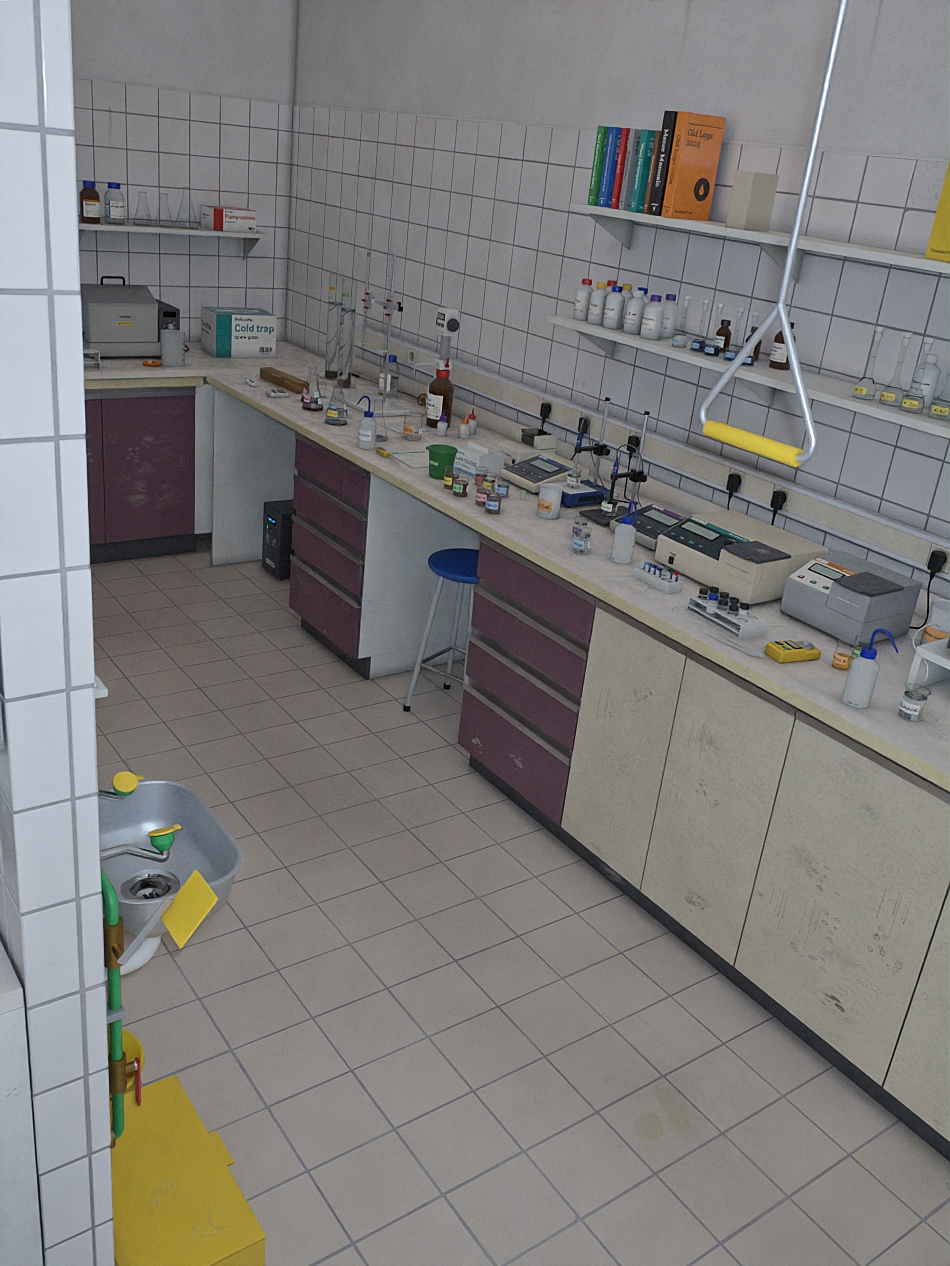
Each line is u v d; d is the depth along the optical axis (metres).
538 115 3.993
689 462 3.582
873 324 3.022
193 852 1.790
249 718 3.929
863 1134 2.492
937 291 2.857
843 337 3.102
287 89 5.356
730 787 2.730
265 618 4.735
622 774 3.054
